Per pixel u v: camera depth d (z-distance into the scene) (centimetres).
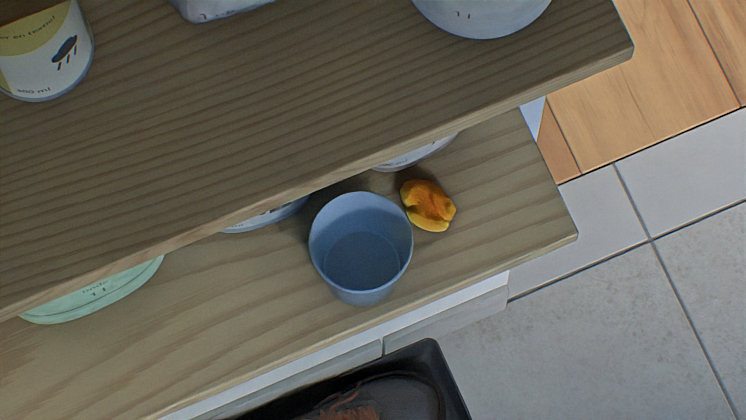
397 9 111.4
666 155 246.9
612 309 241.7
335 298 141.0
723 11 252.0
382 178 143.4
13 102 110.1
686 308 241.7
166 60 110.7
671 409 238.3
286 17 111.3
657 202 245.3
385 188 143.2
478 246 142.0
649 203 245.3
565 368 239.8
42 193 108.6
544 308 241.8
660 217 244.8
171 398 139.2
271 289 141.2
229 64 110.6
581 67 110.4
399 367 239.5
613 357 240.1
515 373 239.6
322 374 233.5
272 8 111.5
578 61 110.5
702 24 251.6
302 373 231.6
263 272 141.6
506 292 234.4
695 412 238.2
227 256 141.9
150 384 139.5
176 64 110.6
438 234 142.3
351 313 140.7
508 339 240.8
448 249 141.9
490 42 110.8
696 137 247.5
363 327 141.0
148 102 110.0
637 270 243.0
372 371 238.6
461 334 241.0
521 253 141.8
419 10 110.7
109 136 109.5
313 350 141.0
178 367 139.8
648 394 238.8
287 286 141.3
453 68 110.4
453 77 110.3
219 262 141.8
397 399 233.6
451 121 109.6
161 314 140.8
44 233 108.0
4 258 107.7
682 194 245.5
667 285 242.4
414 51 110.7
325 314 140.7
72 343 140.3
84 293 135.7
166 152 109.2
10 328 140.6
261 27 111.2
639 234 244.2
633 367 239.7
